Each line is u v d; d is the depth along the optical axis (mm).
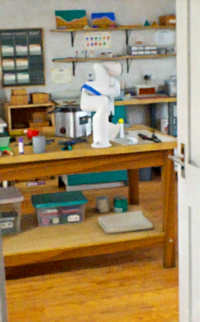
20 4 6088
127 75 6534
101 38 6377
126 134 4067
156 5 6473
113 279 3751
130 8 6402
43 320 3234
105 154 3638
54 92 6353
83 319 3227
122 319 3210
